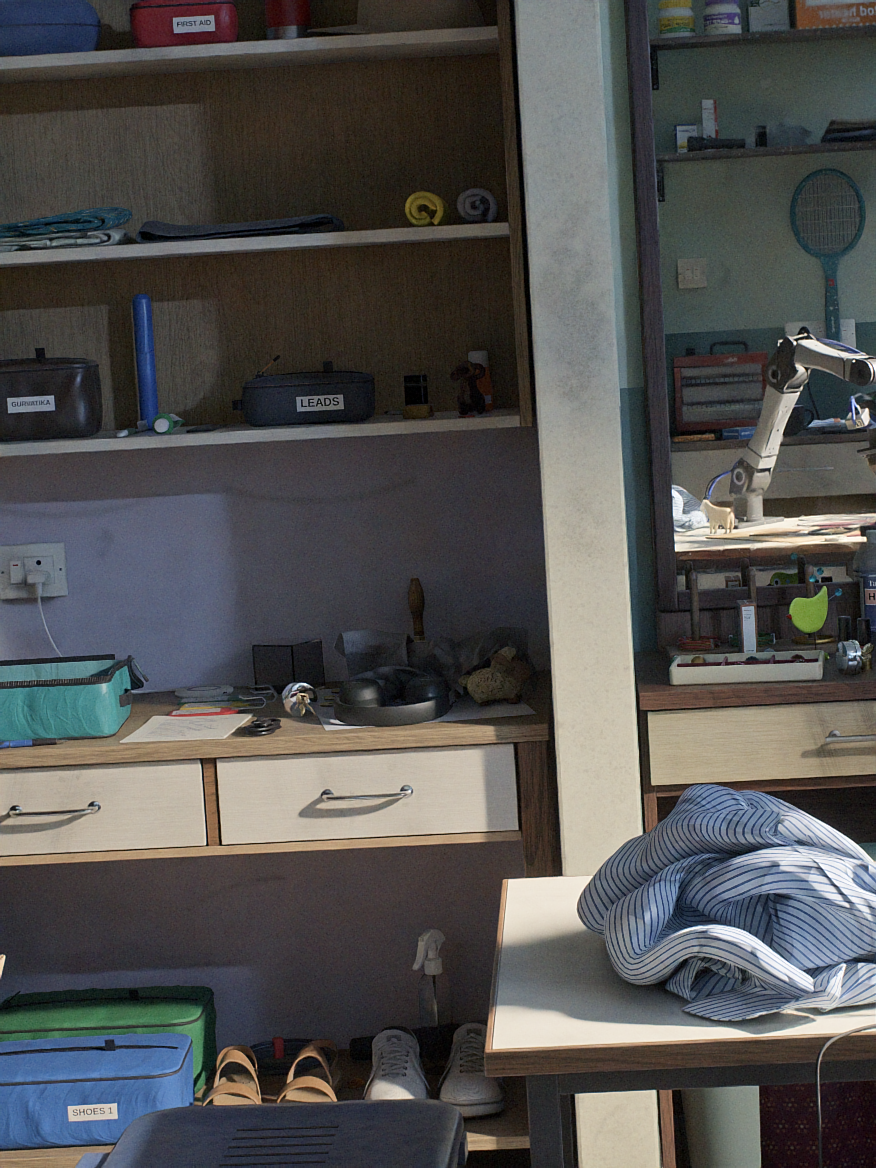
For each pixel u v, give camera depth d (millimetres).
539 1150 2246
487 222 4387
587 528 3867
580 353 3843
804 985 2235
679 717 4075
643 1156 3955
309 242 4202
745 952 2259
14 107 4459
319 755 3996
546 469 3861
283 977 4594
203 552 4528
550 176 3820
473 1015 4588
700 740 4077
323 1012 4598
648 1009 2305
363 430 4228
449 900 4570
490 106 4428
